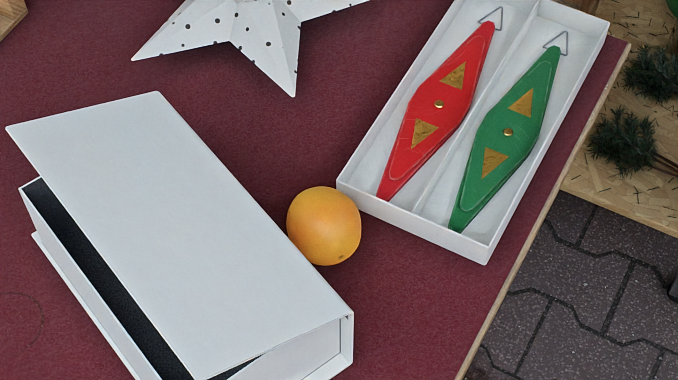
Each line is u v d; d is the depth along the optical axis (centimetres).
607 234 189.5
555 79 104.8
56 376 87.2
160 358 87.6
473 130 101.2
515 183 97.7
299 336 76.9
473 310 90.7
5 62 106.6
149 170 84.7
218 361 72.9
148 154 86.1
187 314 75.1
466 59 105.3
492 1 110.9
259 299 78.2
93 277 92.0
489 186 96.7
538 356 175.9
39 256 93.8
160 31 103.9
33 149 82.5
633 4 196.1
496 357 175.7
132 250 78.0
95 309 87.5
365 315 90.5
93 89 104.6
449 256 93.8
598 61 106.7
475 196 96.0
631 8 195.5
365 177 98.1
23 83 105.0
